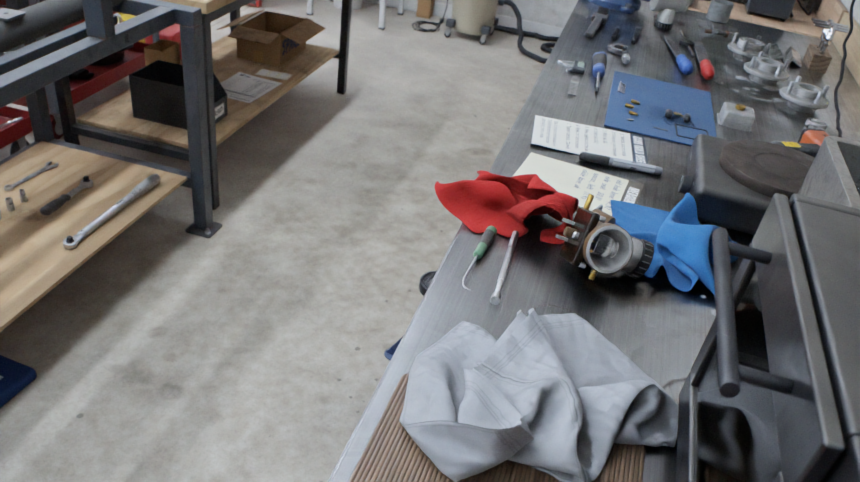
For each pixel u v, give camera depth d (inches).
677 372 31.45
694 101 58.25
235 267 96.68
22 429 71.84
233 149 122.85
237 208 108.24
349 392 80.84
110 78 125.17
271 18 137.38
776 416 17.45
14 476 67.43
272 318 89.31
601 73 59.93
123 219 87.16
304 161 122.04
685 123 54.15
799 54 74.04
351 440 26.53
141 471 69.55
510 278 35.66
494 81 161.57
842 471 14.40
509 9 190.47
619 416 26.65
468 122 142.04
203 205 99.31
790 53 71.91
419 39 179.13
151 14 80.75
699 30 76.39
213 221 104.82
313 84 148.94
